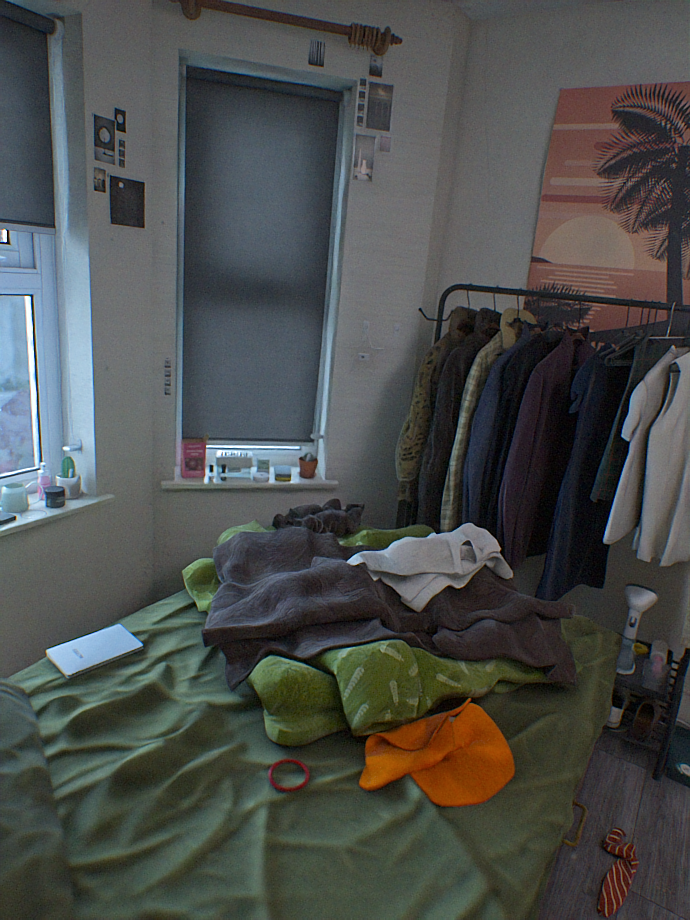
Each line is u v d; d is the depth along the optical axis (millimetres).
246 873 1020
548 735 1390
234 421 2495
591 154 2131
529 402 2004
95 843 1049
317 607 1525
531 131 2222
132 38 1891
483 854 1092
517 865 1083
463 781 1229
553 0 2041
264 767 1236
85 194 1884
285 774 1227
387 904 996
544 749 1363
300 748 1300
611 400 2045
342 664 1345
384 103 2168
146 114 1991
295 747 1302
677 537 1971
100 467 2146
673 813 1914
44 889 816
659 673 2083
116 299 2050
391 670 1345
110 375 2096
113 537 2265
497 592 1726
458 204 2409
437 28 2142
